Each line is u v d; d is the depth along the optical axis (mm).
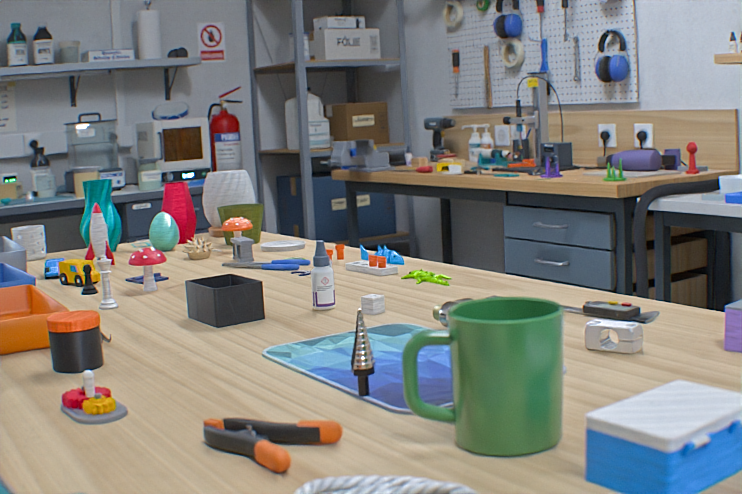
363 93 4805
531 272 2996
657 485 525
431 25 4248
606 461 558
